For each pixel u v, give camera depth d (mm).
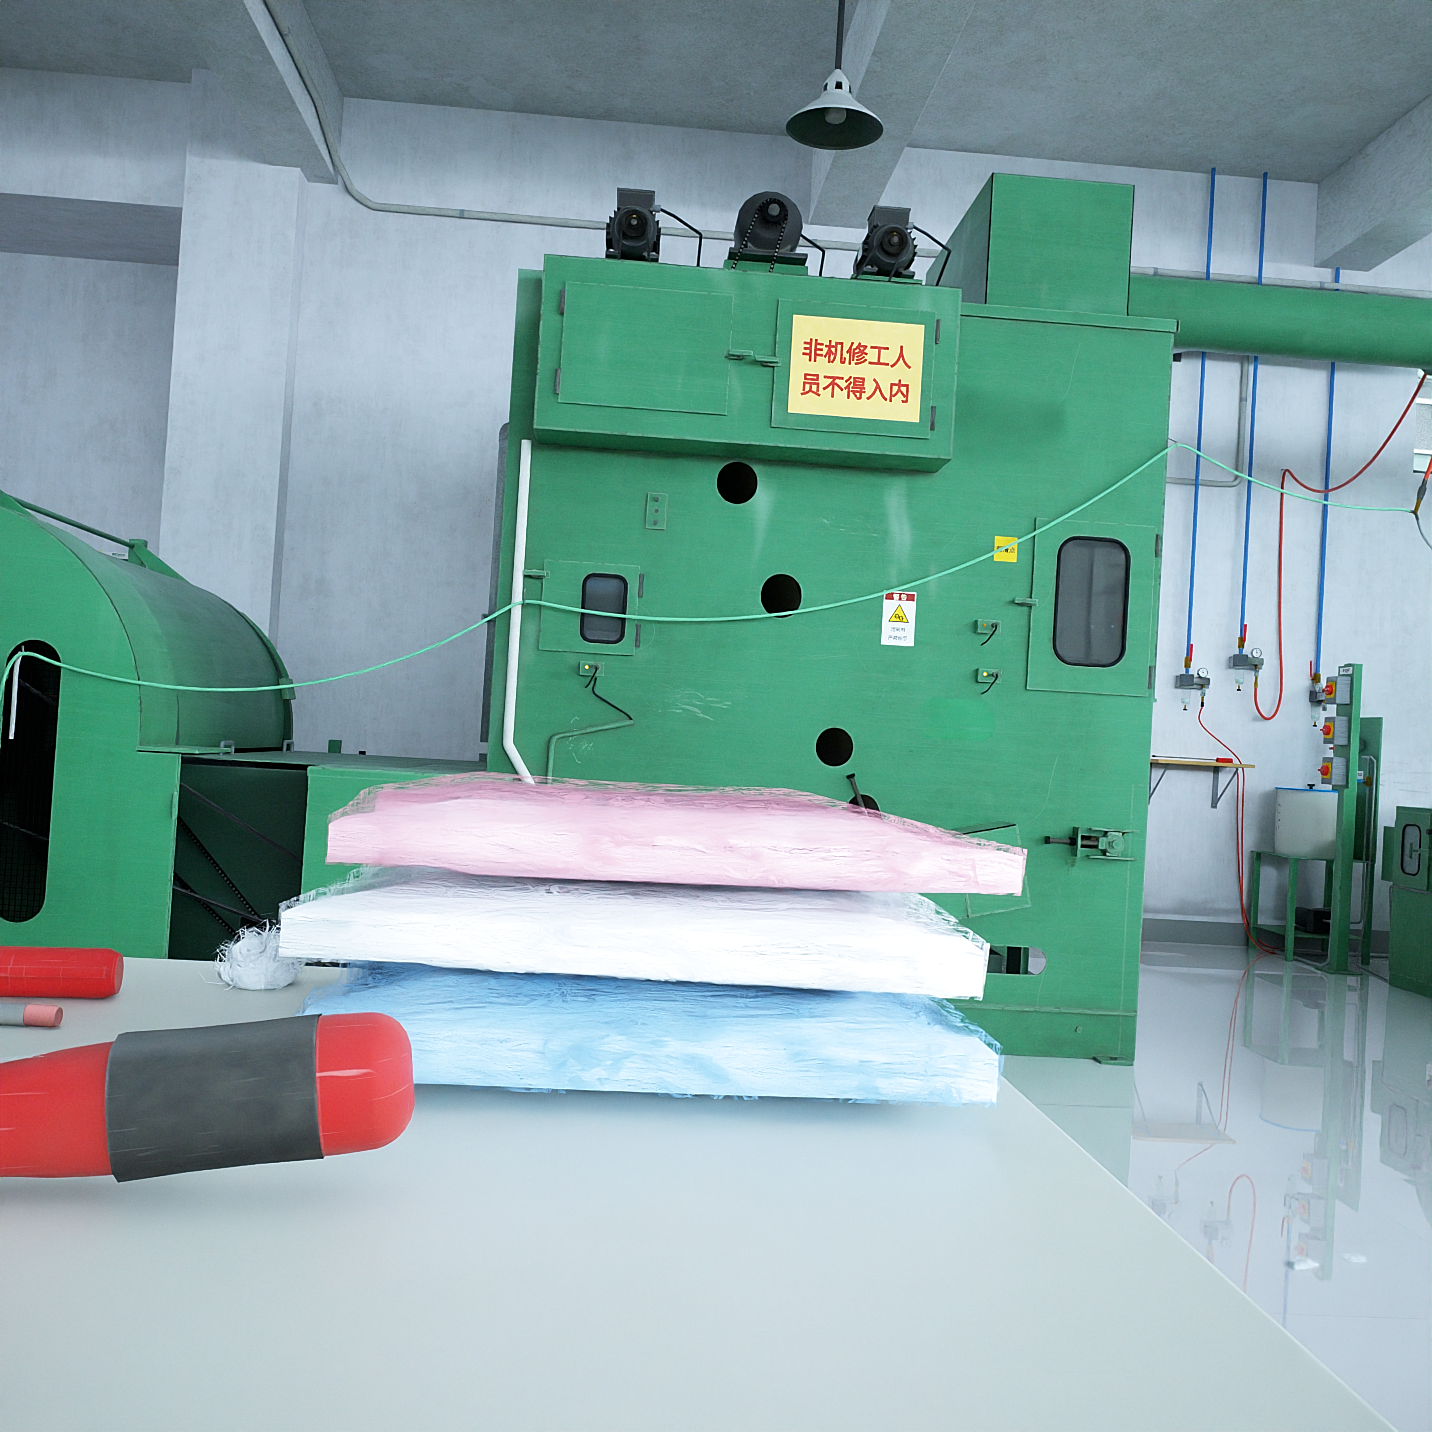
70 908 3755
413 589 7018
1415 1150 3434
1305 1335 2258
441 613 7025
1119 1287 285
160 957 3768
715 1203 321
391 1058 302
